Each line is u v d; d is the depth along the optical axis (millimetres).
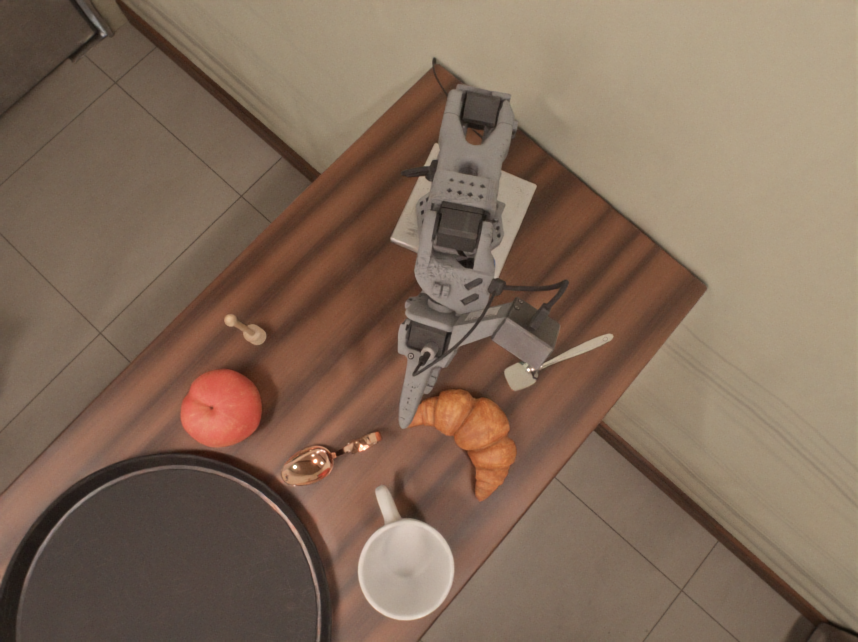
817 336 653
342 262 697
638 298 705
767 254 608
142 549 622
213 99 1877
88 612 608
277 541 630
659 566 1663
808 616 1613
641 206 705
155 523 628
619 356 690
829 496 953
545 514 1678
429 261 448
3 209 1778
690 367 957
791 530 1215
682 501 1625
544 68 633
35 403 1673
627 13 497
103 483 633
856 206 481
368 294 691
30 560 614
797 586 1516
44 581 612
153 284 1754
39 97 1854
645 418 1337
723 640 1632
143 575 617
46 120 1840
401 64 855
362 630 622
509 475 659
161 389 660
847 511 947
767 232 583
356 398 668
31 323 1716
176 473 639
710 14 441
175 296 1750
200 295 683
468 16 656
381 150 727
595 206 725
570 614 1629
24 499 631
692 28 463
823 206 506
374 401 668
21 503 630
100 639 603
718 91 493
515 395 676
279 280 690
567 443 668
